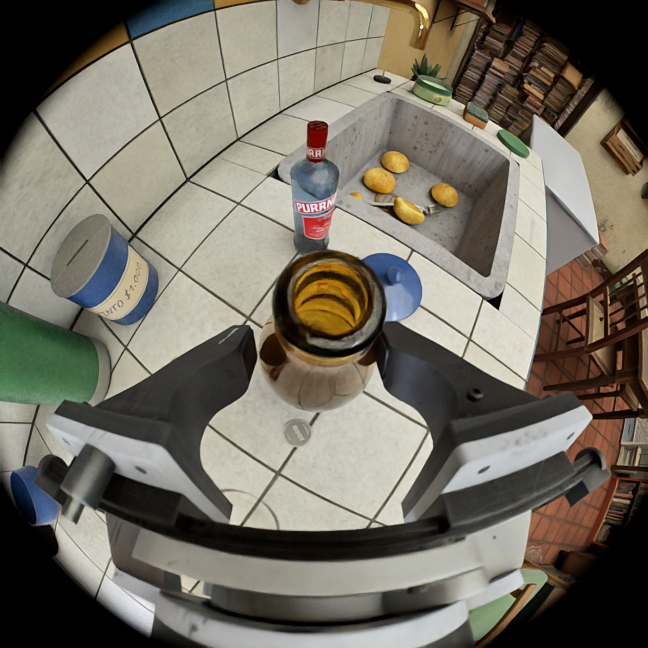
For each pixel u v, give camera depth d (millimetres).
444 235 508
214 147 304
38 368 113
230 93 248
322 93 404
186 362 77
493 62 1291
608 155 775
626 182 781
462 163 485
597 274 1574
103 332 233
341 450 224
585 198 692
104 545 148
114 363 225
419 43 182
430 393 78
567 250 780
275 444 221
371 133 461
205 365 77
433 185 555
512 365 261
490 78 1498
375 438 229
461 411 55
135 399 58
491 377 66
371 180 501
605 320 710
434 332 265
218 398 85
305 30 233
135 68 114
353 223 296
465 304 278
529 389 1183
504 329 274
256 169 315
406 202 471
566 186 678
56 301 188
